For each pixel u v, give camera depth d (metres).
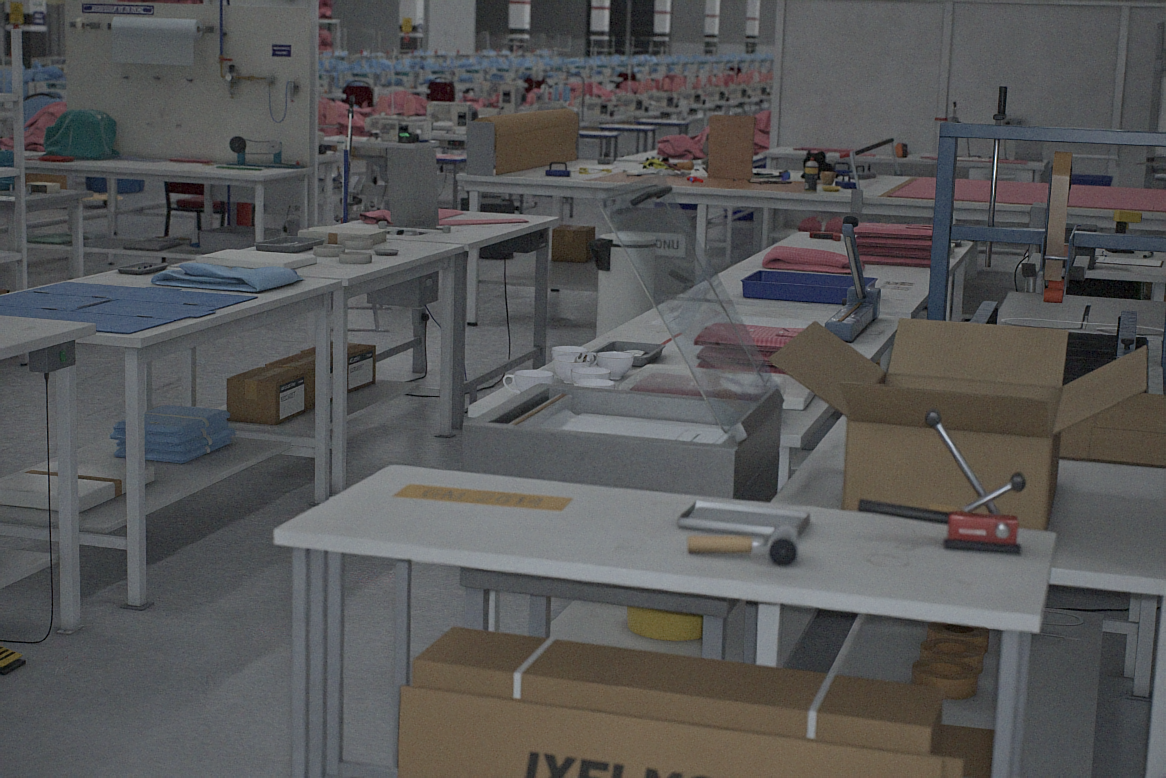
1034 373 3.902
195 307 5.840
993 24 13.937
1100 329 6.167
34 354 4.944
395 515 3.143
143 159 11.749
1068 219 9.777
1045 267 5.451
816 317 6.092
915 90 14.178
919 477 3.445
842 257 7.421
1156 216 9.622
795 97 14.442
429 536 3.021
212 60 11.606
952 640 4.565
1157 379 5.285
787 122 14.492
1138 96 13.733
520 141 11.010
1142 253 8.287
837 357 3.812
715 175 11.004
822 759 2.919
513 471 3.794
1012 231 5.561
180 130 11.748
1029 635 3.178
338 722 3.230
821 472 3.928
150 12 11.670
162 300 5.961
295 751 3.102
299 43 11.424
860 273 5.854
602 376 4.634
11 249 9.254
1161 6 13.576
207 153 11.722
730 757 2.960
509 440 3.785
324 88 24.247
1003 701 2.750
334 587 3.188
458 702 3.081
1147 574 3.248
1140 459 4.112
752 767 2.952
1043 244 5.363
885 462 3.458
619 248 10.085
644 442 3.705
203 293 6.140
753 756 2.950
